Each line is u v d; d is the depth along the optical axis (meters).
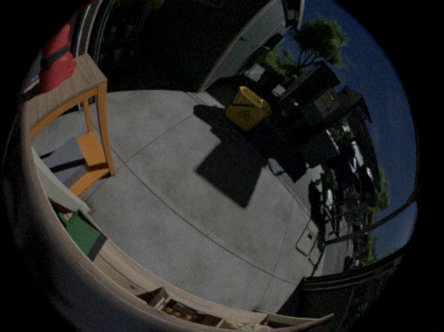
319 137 2.036
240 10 0.698
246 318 0.580
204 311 0.432
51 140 0.556
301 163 2.547
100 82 0.263
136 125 1.088
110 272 0.427
